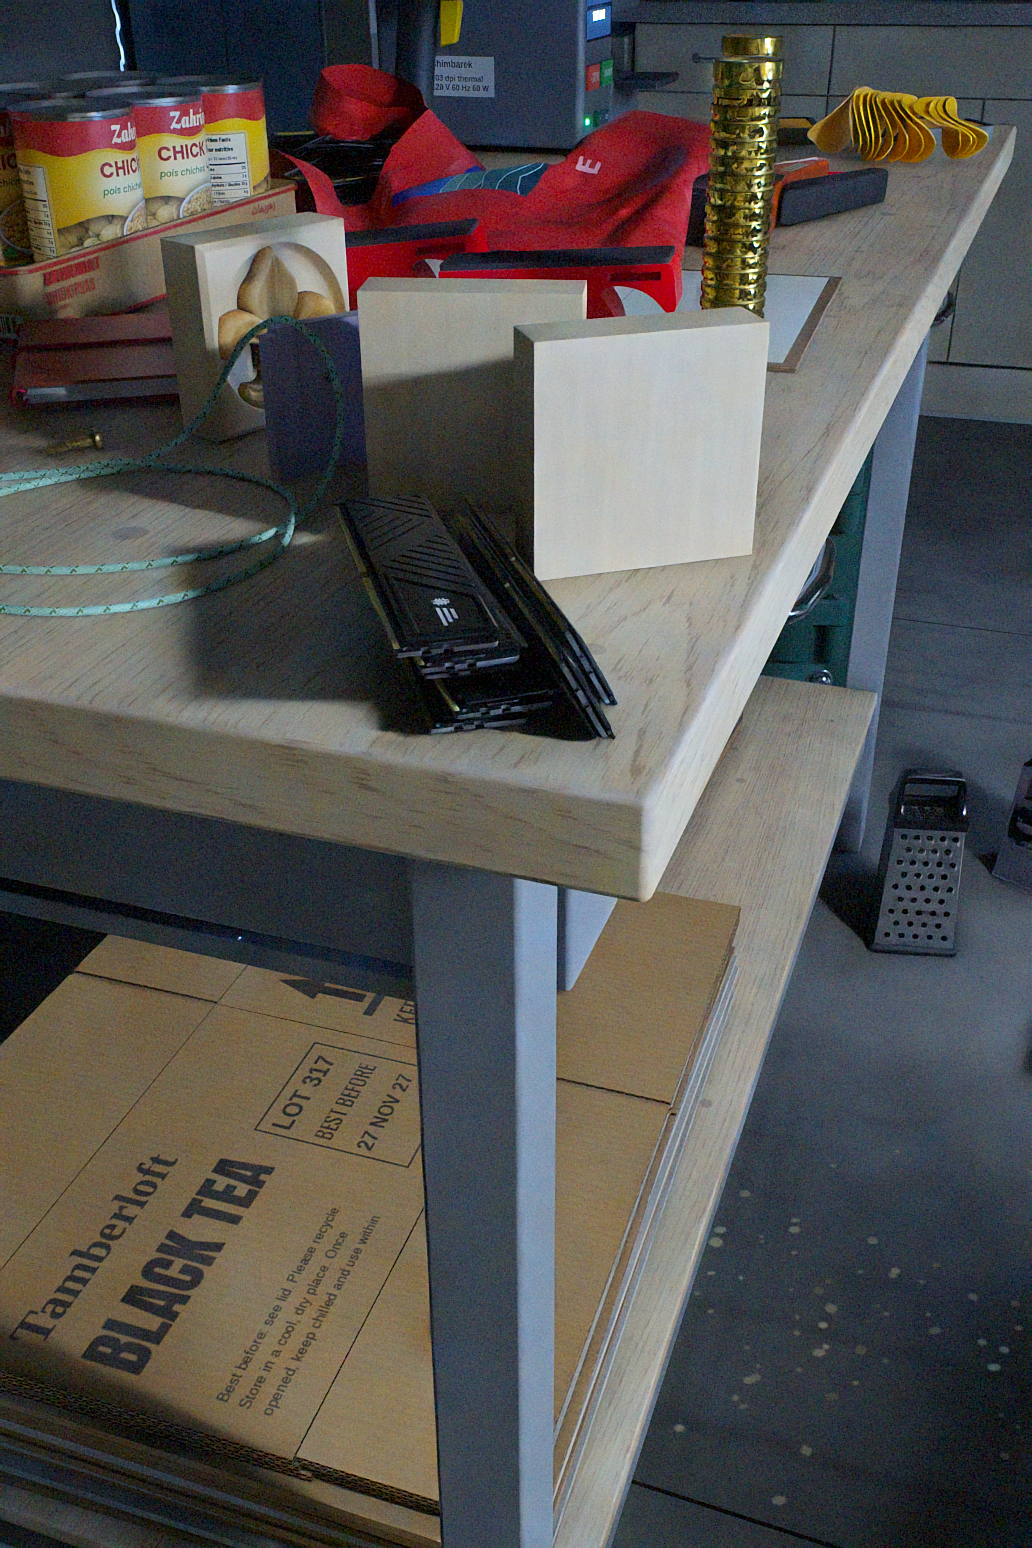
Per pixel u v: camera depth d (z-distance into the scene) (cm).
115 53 418.3
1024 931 188.2
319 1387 90.1
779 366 81.0
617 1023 118.9
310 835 47.7
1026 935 187.5
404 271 78.4
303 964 63.6
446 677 46.2
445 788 44.9
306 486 65.9
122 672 50.0
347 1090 112.4
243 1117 110.0
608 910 64.6
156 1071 114.5
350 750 45.6
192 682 49.3
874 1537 119.3
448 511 63.1
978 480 333.8
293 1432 87.5
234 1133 108.6
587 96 146.1
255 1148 107.3
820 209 117.1
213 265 67.6
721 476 56.5
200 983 123.8
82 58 405.3
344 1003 121.3
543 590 49.0
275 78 398.3
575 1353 92.0
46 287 86.3
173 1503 93.5
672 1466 124.6
